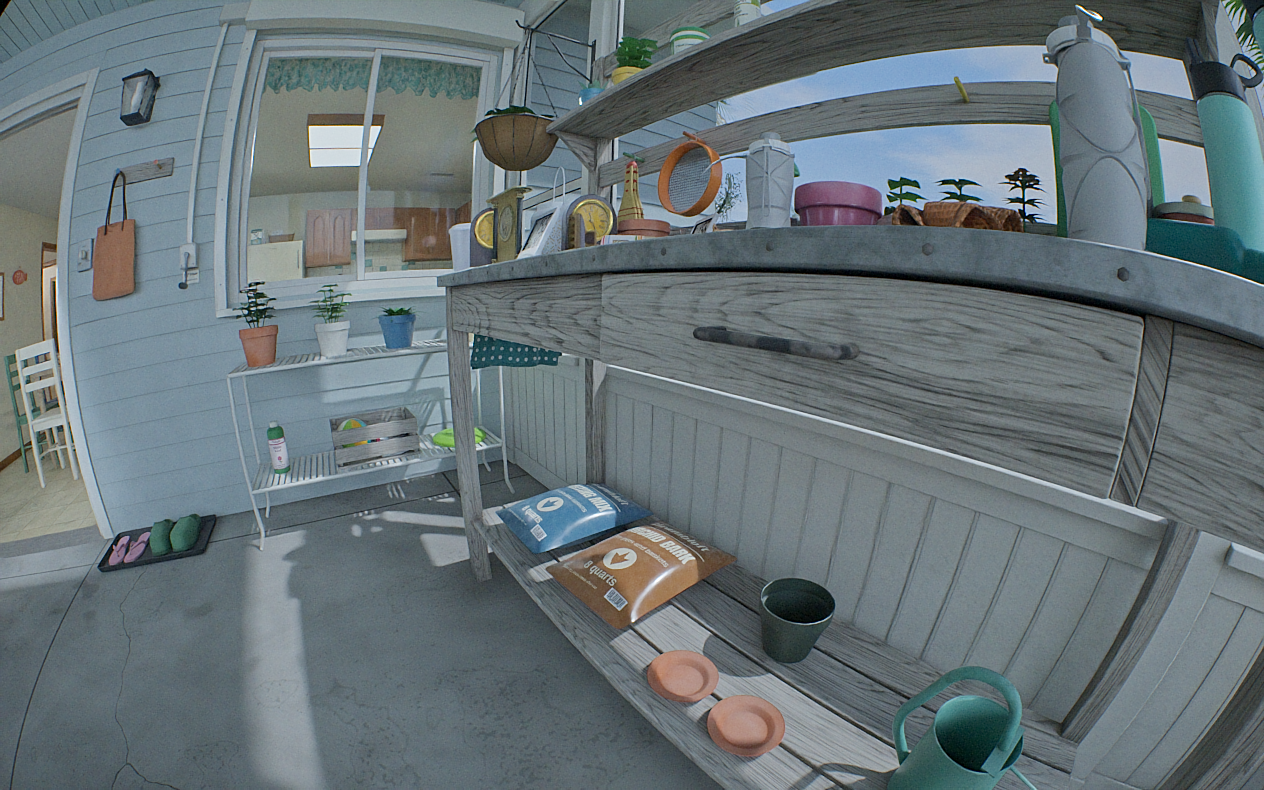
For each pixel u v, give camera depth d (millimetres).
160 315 1082
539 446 1985
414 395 1920
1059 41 148
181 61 759
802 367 317
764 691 666
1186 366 119
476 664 950
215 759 465
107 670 478
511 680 915
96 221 742
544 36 1789
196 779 393
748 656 757
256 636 856
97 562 821
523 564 1029
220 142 1054
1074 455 174
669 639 802
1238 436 90
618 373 1369
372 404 1799
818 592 776
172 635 724
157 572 936
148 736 405
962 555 667
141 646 626
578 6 1829
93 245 763
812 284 298
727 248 343
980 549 640
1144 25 153
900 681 646
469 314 945
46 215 1348
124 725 381
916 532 743
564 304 605
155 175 886
